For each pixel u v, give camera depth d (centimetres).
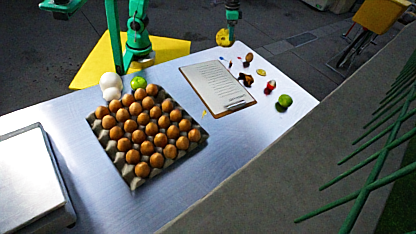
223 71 95.4
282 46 312.3
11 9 254.6
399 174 11.3
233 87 89.1
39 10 263.7
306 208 24.1
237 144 70.2
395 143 15.7
